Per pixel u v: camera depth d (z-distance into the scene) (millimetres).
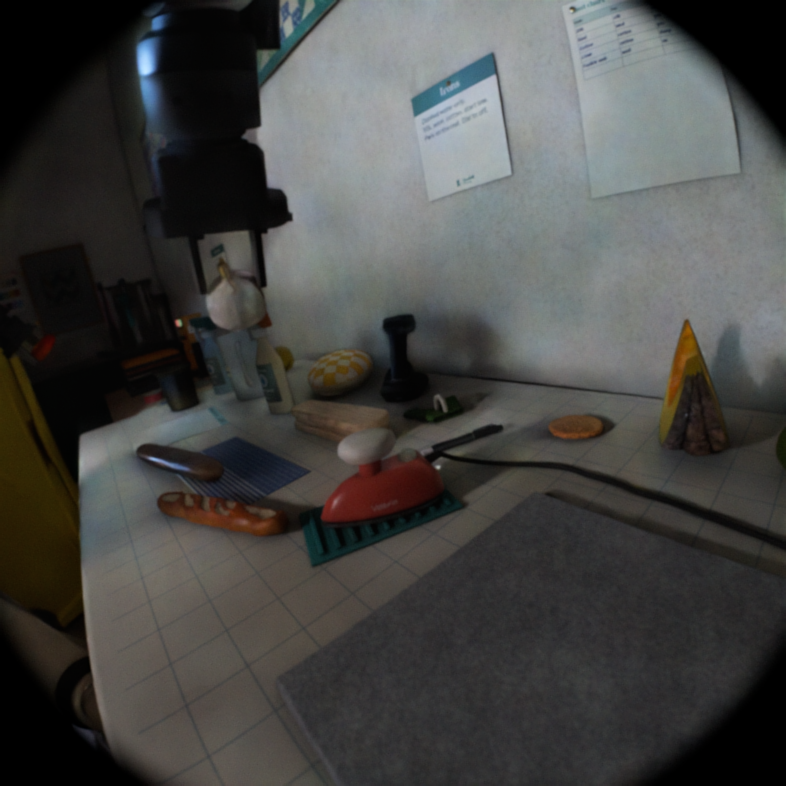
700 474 401
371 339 1190
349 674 259
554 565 318
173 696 269
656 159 512
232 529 466
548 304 728
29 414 1506
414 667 256
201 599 371
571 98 566
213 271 2065
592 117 552
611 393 656
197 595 377
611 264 619
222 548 448
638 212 561
